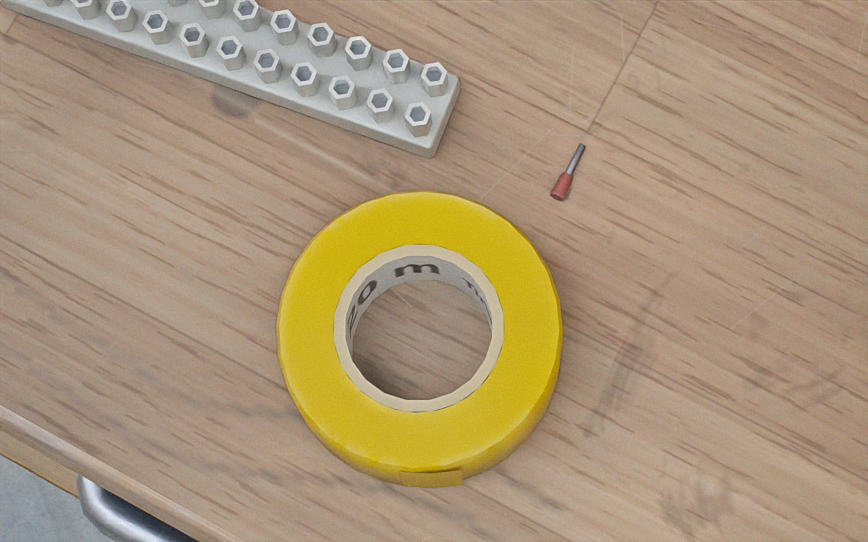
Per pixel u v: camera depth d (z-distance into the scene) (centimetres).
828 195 49.7
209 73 50.5
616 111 50.5
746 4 51.0
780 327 48.9
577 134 50.4
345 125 50.3
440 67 49.3
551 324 47.2
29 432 49.3
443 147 50.4
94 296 49.9
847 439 48.2
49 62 51.5
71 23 50.9
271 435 48.8
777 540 47.6
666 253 49.5
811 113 50.2
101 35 50.9
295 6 51.5
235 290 49.7
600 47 50.9
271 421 48.9
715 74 50.6
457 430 46.7
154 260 50.0
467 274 47.7
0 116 51.1
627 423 48.5
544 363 47.0
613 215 49.8
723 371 48.7
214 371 49.2
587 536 47.9
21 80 51.4
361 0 51.5
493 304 47.4
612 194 49.9
